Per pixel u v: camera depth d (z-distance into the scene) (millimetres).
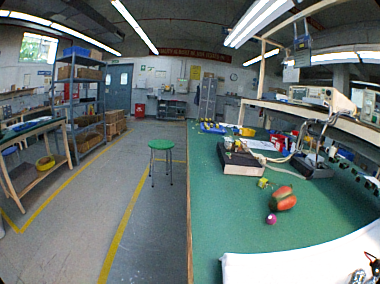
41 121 998
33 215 648
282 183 511
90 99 2044
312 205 360
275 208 338
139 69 5143
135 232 955
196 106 5719
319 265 125
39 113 2453
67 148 1444
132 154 2330
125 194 1376
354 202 305
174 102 5627
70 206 986
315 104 530
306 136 1448
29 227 510
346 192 392
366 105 250
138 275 606
